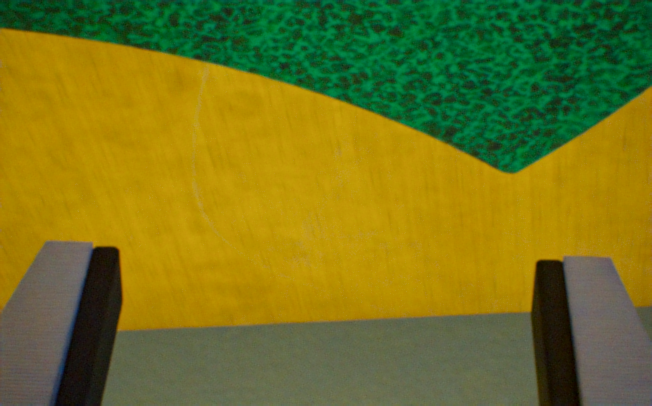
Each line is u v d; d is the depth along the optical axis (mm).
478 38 208
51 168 283
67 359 122
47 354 121
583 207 292
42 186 288
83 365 121
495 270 310
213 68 260
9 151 279
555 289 129
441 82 216
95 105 268
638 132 273
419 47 210
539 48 210
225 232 300
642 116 270
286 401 349
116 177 285
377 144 277
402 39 209
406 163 281
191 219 296
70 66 260
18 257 307
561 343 124
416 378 349
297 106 268
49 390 118
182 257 307
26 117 271
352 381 350
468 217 295
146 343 360
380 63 213
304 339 356
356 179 285
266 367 354
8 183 287
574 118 222
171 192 289
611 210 293
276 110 269
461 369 349
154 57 258
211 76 262
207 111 270
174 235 301
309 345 355
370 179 285
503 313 354
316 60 212
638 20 205
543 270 131
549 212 294
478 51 210
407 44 209
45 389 118
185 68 260
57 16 205
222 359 356
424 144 277
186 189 288
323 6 203
